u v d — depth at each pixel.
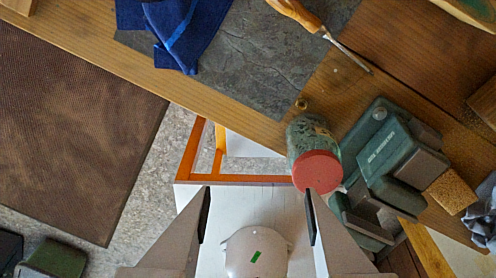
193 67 0.521
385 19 0.479
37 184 1.895
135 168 1.797
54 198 1.946
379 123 0.549
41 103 1.612
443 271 1.502
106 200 1.930
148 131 1.673
